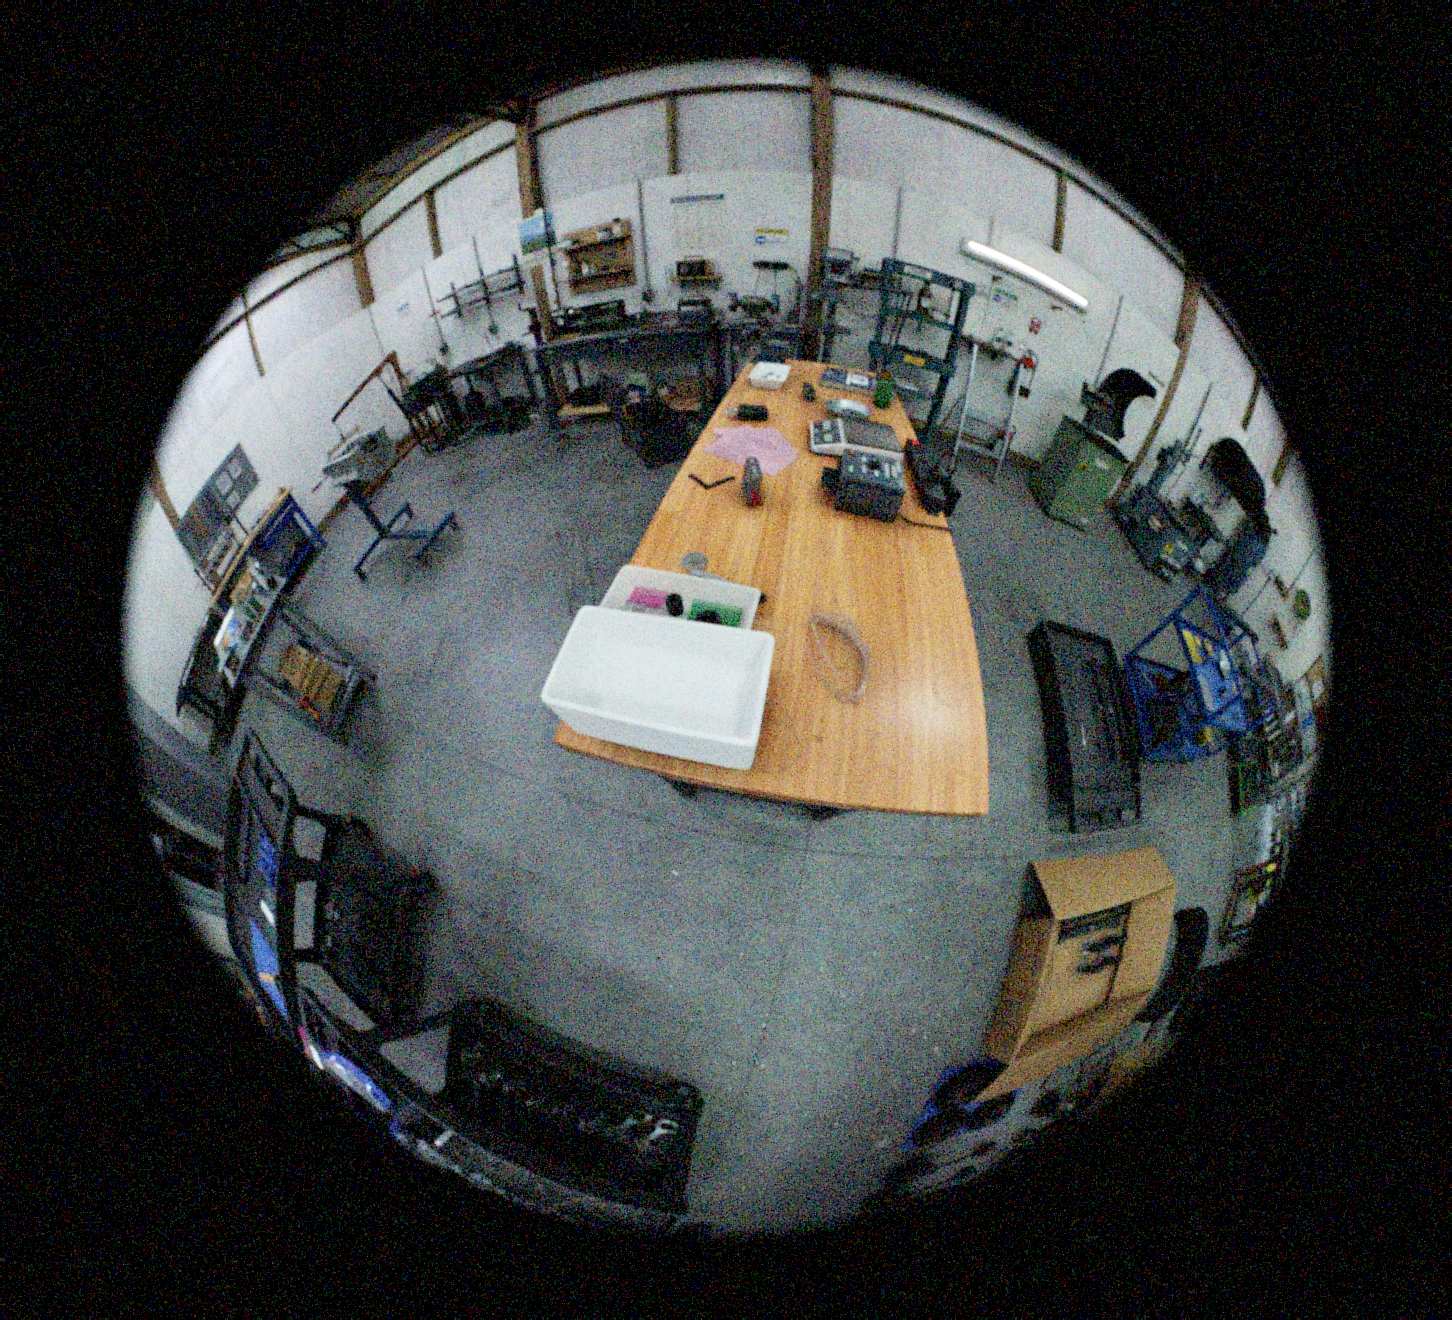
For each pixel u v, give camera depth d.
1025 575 1.927
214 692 1.114
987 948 0.904
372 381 2.446
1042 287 1.167
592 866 1.174
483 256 1.621
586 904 1.093
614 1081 0.561
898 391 2.276
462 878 1.090
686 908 1.102
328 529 2.616
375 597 1.925
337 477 1.356
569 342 2.130
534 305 2.255
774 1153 0.397
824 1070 0.695
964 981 0.841
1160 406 1.278
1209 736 0.901
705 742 0.350
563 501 2.294
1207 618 1.793
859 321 2.159
